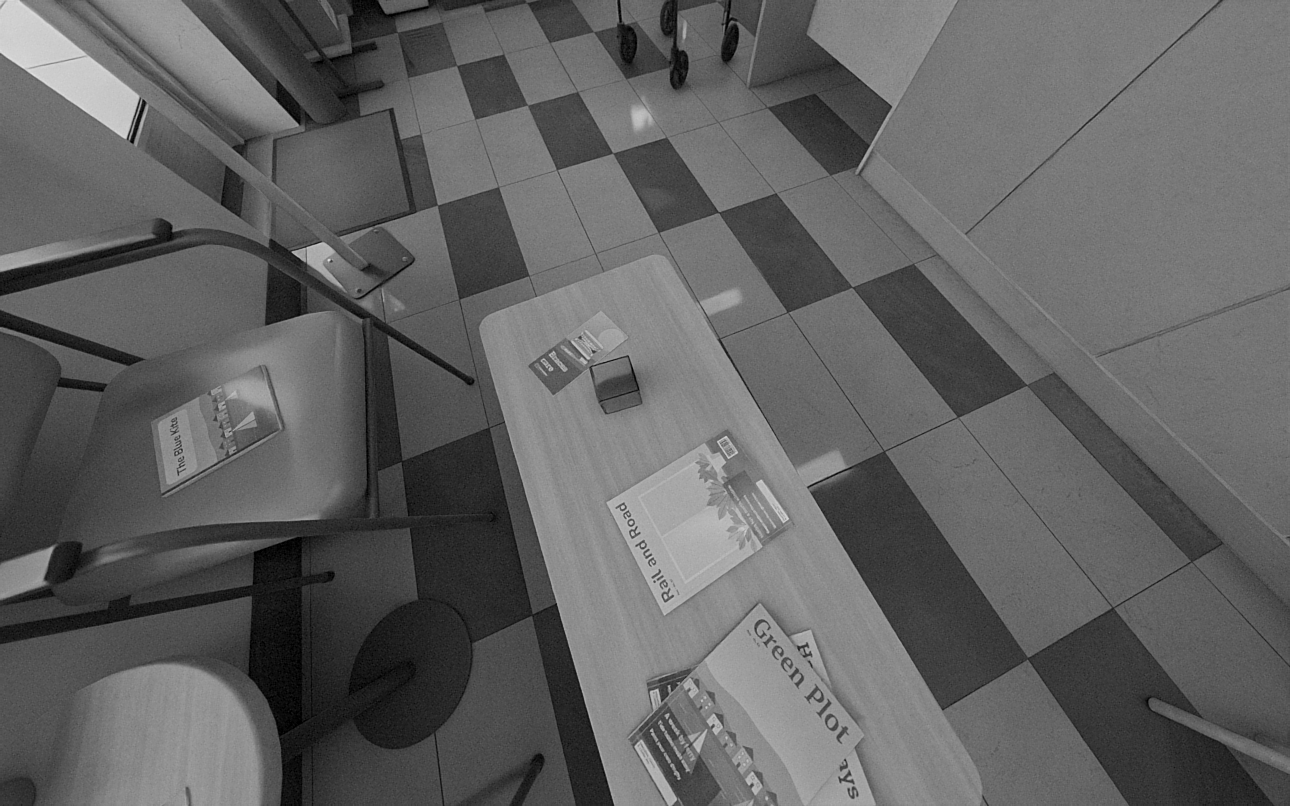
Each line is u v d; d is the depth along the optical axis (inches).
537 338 26.32
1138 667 30.52
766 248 50.67
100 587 18.57
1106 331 35.73
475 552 35.69
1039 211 37.08
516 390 24.66
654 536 20.46
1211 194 27.26
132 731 15.23
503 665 31.87
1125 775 27.86
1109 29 28.78
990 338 43.79
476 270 50.57
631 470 22.21
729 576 19.70
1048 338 41.06
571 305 27.44
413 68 72.77
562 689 31.05
